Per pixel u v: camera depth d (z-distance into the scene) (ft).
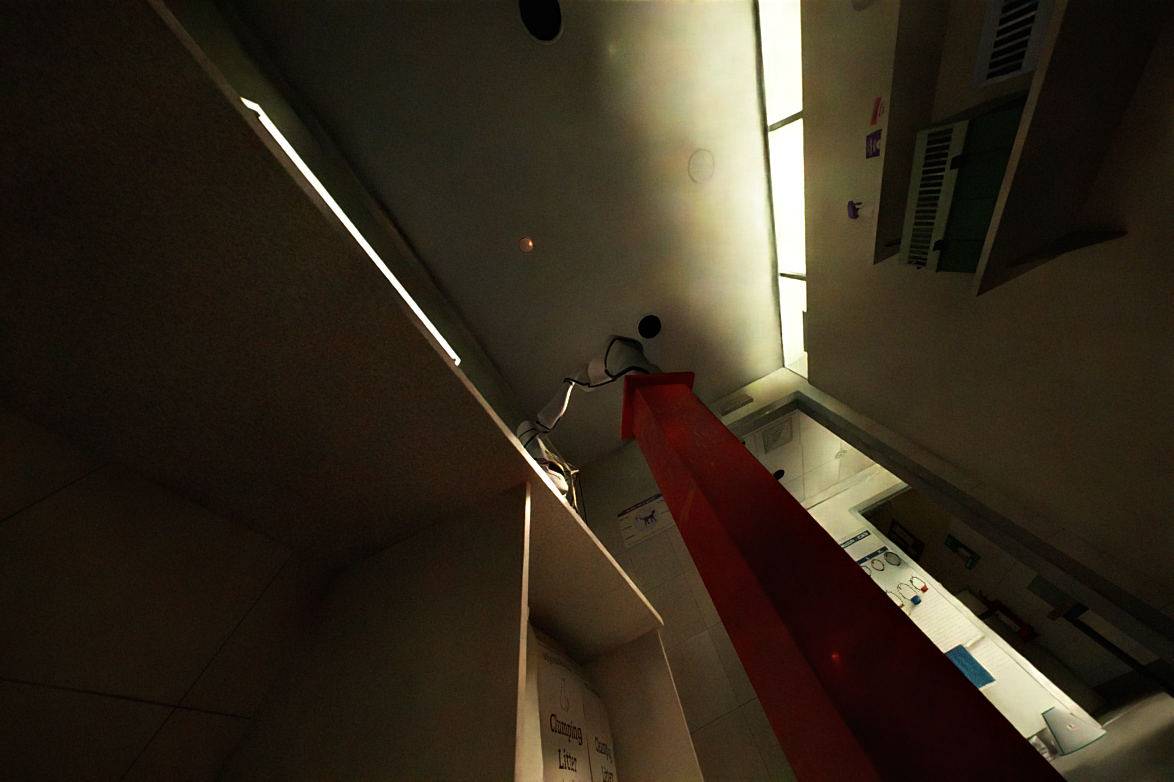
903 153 4.028
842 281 6.241
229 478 1.656
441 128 5.076
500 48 4.828
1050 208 3.021
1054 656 11.158
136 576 1.398
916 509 14.220
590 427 8.890
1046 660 11.166
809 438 12.125
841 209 5.572
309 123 4.362
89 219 1.098
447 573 1.803
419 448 1.878
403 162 5.146
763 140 6.503
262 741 1.406
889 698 0.584
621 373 2.058
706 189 6.658
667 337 8.159
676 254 7.159
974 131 2.879
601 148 5.799
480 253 6.075
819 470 13.481
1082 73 2.418
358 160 4.990
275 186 1.185
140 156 1.063
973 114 2.987
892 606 0.737
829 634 0.675
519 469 2.166
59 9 0.896
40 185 1.034
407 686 1.372
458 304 6.404
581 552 2.822
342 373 1.562
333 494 1.868
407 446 1.850
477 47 4.756
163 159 1.079
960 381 4.998
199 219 1.172
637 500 7.734
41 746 1.066
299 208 1.232
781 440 11.576
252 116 1.129
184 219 1.161
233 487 1.685
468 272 6.175
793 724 0.682
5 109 0.949
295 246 1.283
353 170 4.775
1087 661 10.161
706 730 4.229
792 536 0.898
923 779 0.496
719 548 0.945
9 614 1.113
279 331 1.407
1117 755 5.114
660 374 1.761
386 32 4.444
